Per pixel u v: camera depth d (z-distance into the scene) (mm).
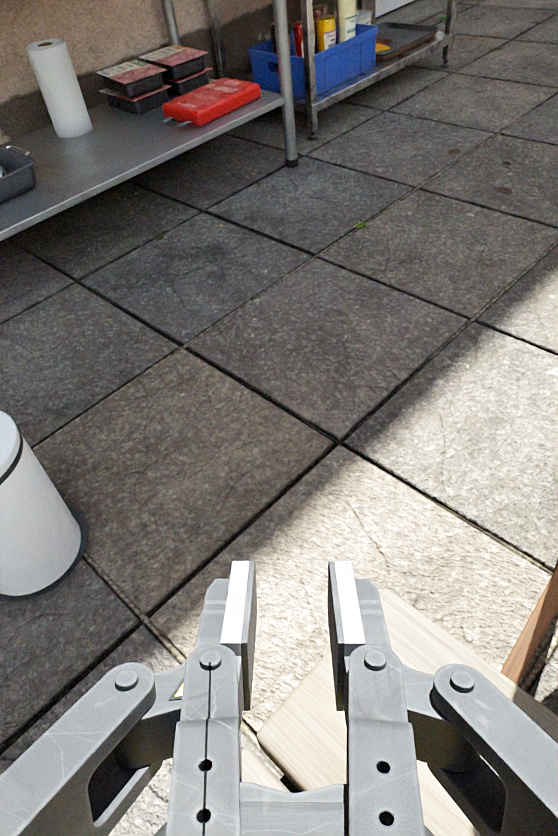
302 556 939
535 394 1126
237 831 93
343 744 262
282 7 1630
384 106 2247
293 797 105
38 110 1869
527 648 636
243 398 1207
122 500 1058
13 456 795
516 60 2437
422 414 1122
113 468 1113
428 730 126
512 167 1784
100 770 130
